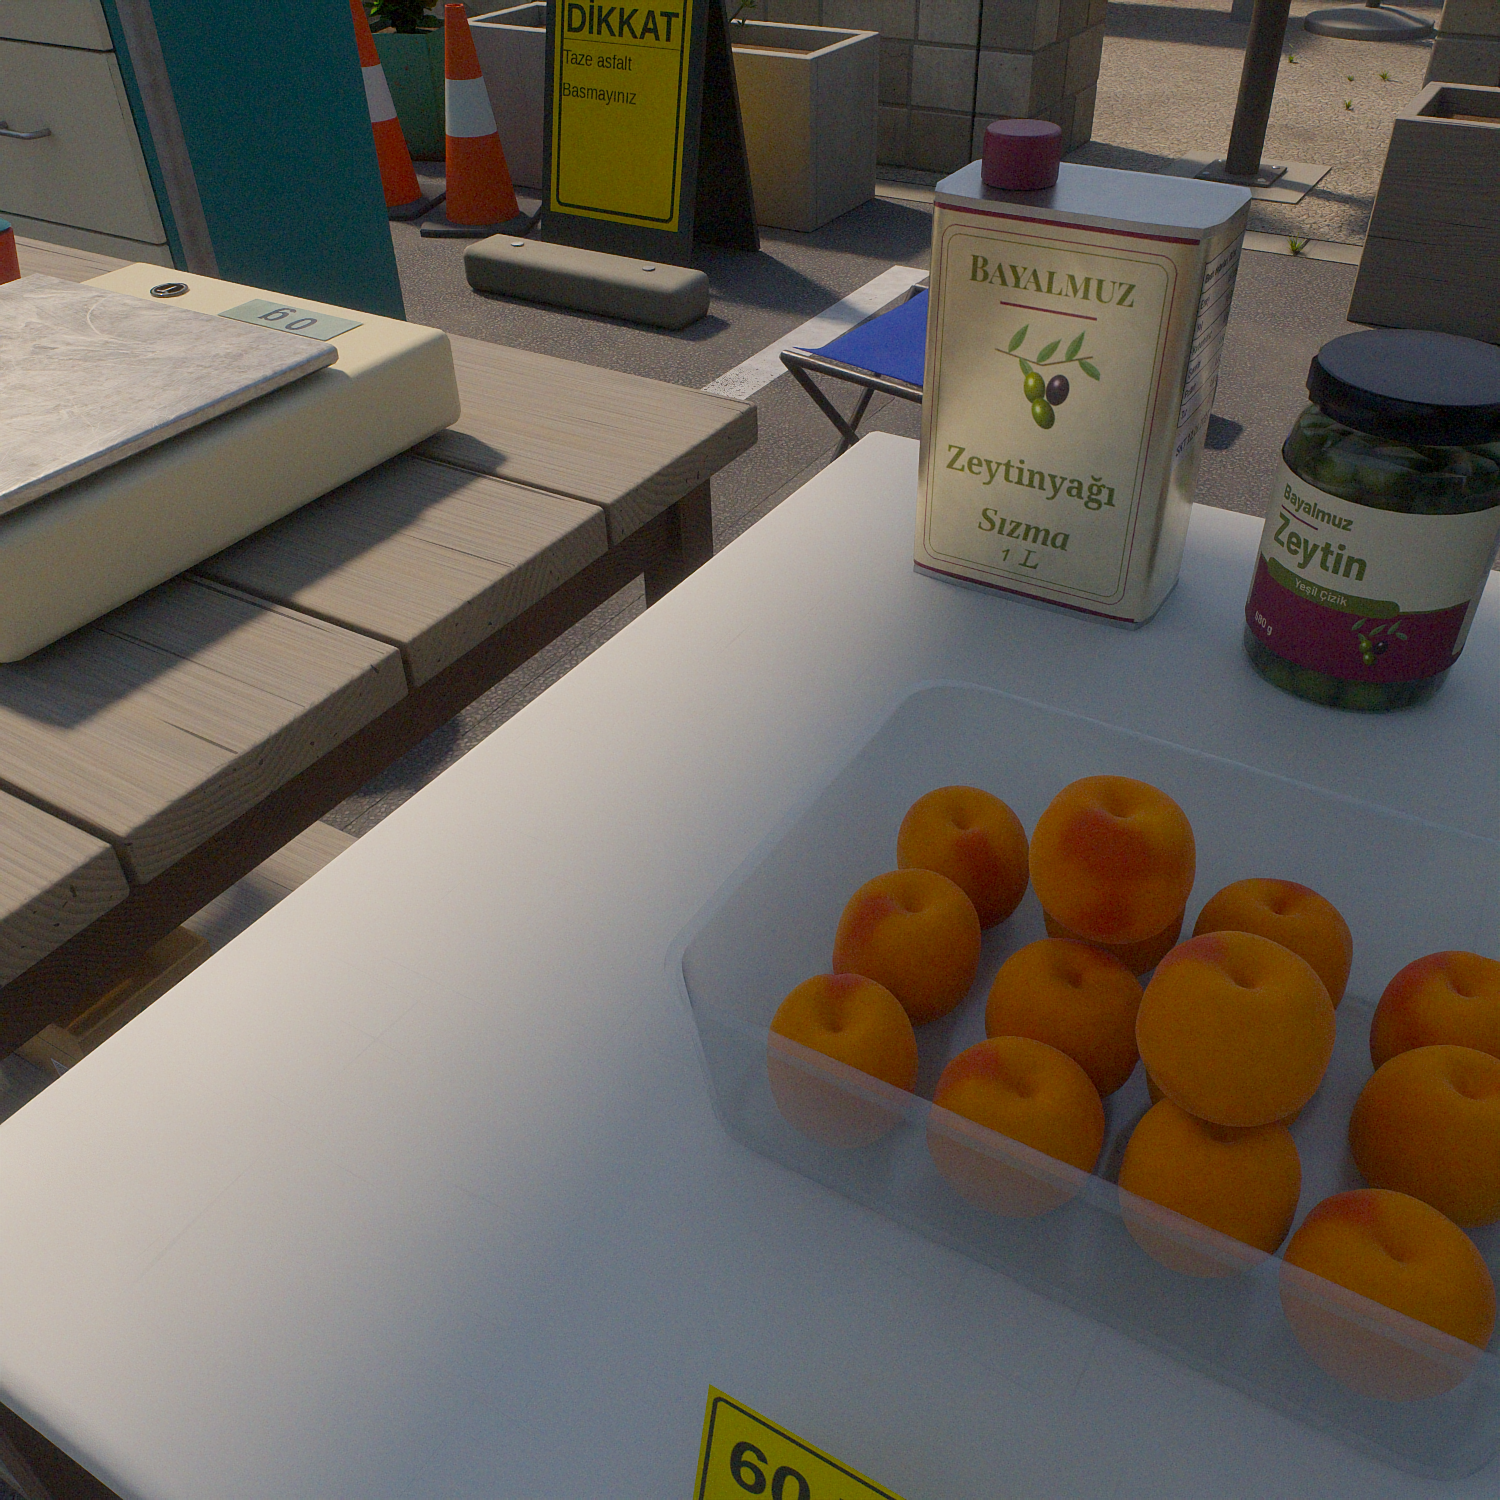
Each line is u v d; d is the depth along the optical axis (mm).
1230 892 411
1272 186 3675
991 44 3592
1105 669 588
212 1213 382
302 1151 398
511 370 867
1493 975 380
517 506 718
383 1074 420
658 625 622
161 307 748
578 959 457
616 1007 439
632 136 3042
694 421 800
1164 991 334
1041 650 600
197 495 644
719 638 613
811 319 2954
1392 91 4553
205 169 2209
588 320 2977
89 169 2170
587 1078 417
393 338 743
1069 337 552
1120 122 4286
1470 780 523
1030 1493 318
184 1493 321
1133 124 4263
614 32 2978
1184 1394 336
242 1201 384
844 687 580
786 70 3238
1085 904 379
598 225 3165
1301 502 526
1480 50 3055
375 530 700
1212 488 2291
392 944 464
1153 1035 336
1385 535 508
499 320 2987
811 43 3506
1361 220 3443
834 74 3304
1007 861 432
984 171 555
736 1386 340
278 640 618
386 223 2568
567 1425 333
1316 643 545
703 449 783
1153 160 3926
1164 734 550
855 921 407
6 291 774
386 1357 347
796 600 638
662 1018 435
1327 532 520
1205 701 568
